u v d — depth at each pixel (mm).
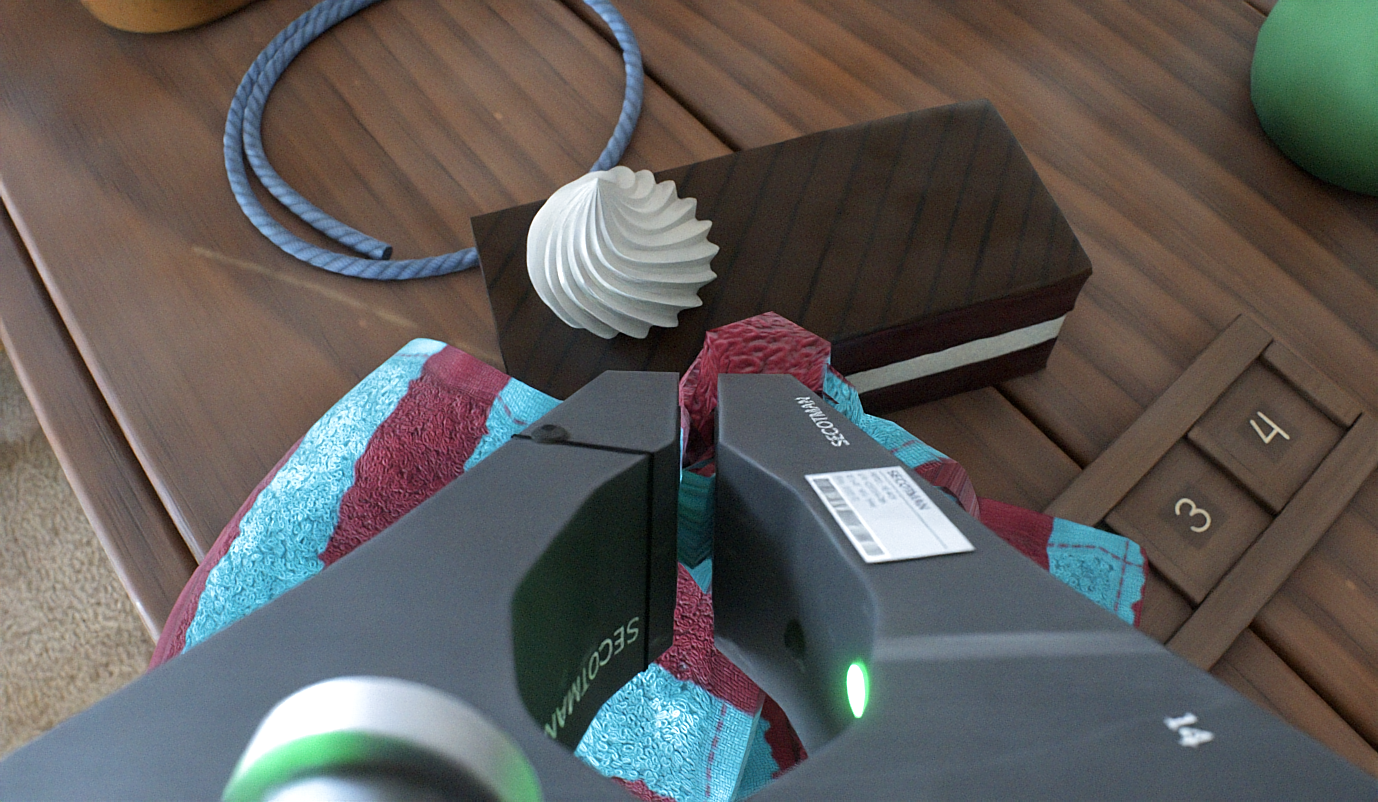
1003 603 84
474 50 310
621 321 203
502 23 315
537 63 307
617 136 286
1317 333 263
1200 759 67
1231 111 301
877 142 237
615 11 311
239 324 262
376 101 300
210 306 265
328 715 51
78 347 263
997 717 71
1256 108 293
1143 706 72
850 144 236
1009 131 239
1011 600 85
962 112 242
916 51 310
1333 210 283
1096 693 74
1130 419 250
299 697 53
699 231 206
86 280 269
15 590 986
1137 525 232
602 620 107
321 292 267
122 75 307
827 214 227
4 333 289
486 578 86
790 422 117
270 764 50
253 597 210
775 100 300
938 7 320
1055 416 251
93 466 268
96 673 948
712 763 160
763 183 231
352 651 76
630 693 162
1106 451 237
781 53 309
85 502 264
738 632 116
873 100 300
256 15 319
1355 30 253
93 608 980
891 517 97
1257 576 222
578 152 290
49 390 279
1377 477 243
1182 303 267
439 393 207
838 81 303
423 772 51
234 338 260
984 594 86
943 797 64
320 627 78
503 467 105
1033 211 227
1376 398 254
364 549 89
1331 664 221
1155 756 67
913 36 313
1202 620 218
